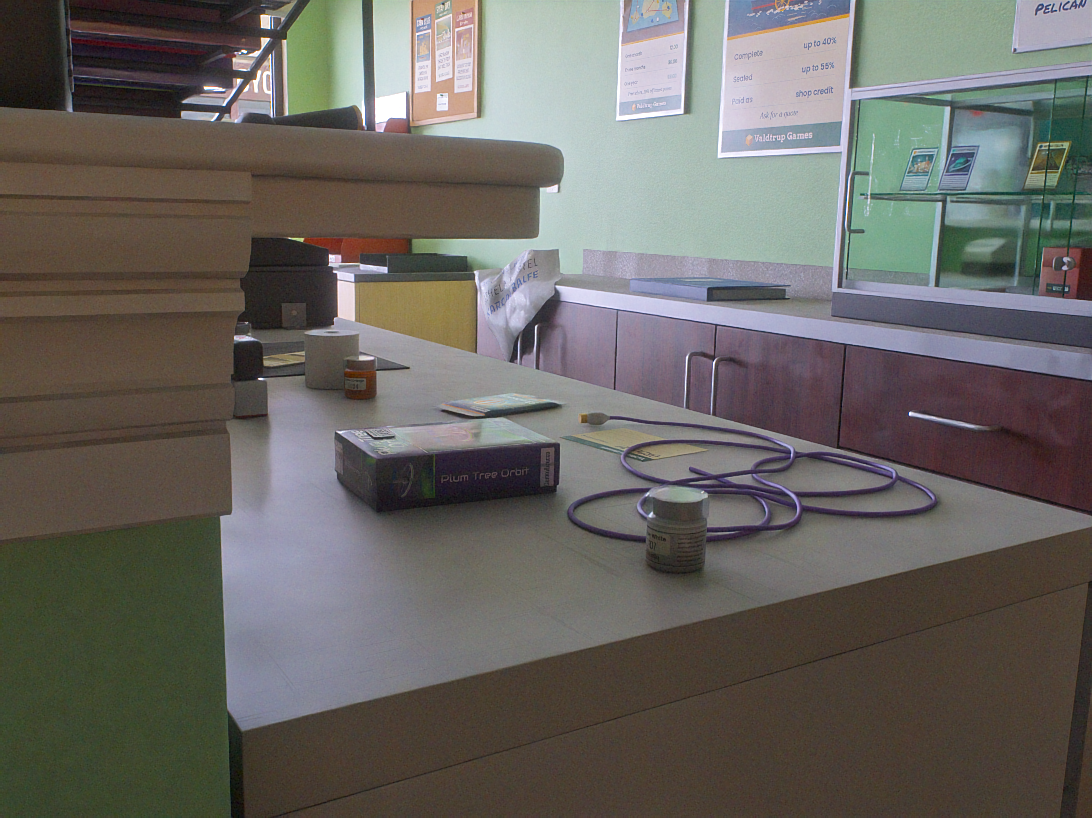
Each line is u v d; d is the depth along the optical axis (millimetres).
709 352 2290
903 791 599
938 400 1789
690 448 855
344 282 3853
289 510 655
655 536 556
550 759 455
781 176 2621
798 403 2072
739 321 2197
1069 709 681
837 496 717
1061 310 1656
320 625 475
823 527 644
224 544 586
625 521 647
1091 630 683
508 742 442
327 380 1094
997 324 1755
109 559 311
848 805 574
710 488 723
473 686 428
